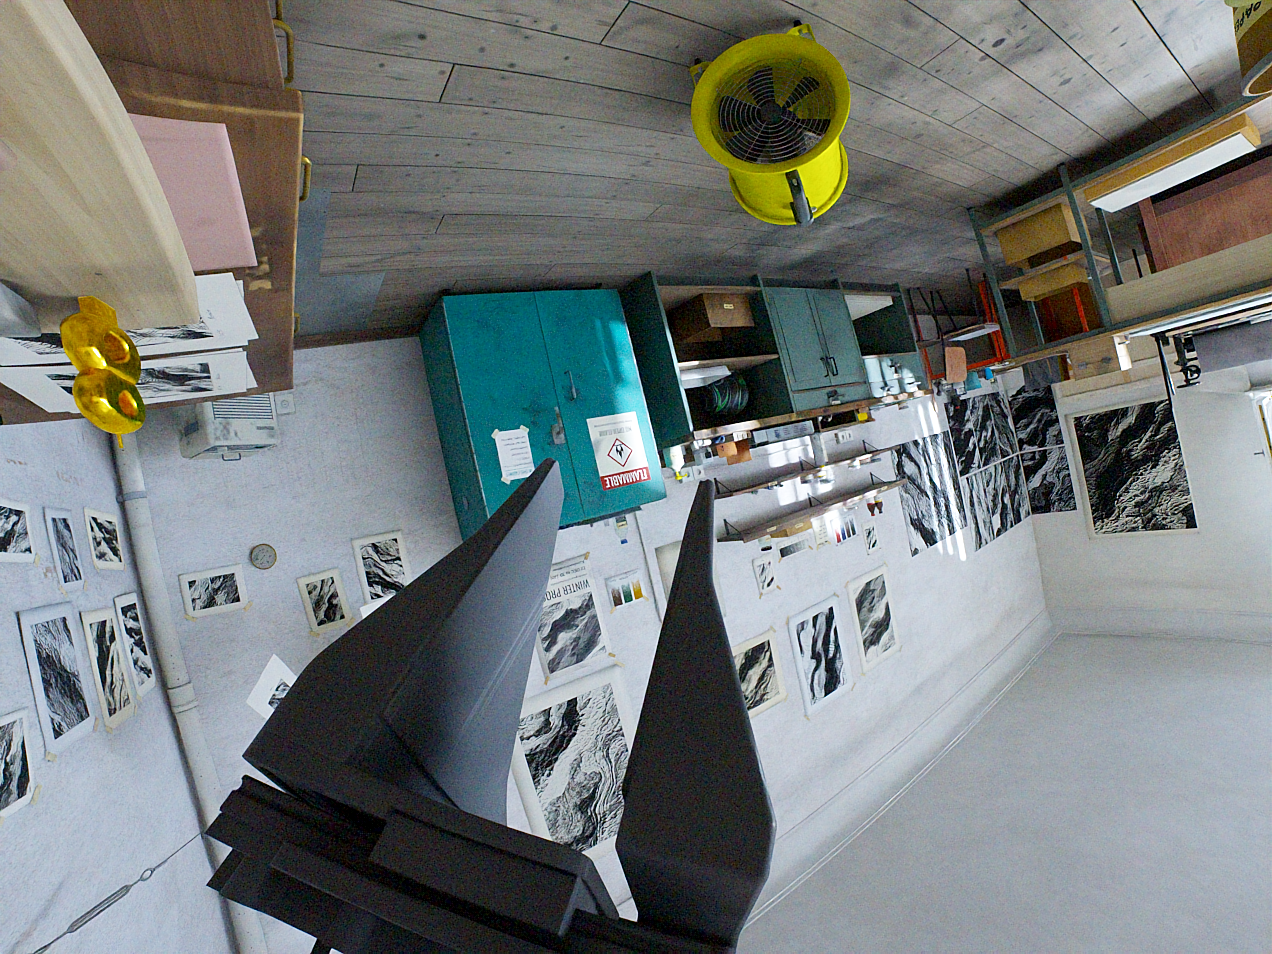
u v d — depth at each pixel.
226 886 0.073
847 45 1.380
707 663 0.092
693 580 0.106
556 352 2.676
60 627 1.340
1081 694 4.605
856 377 3.714
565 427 2.646
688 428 2.920
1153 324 2.248
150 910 1.479
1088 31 1.488
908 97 1.680
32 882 1.089
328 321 2.446
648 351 3.066
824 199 1.563
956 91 1.678
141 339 0.806
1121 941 2.457
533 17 1.092
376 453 2.668
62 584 1.408
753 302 3.415
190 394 1.116
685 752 0.081
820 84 1.293
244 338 0.934
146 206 0.231
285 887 0.078
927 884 3.081
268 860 0.074
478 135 1.469
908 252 3.471
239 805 0.080
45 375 0.833
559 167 1.750
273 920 2.111
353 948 0.068
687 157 1.864
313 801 0.088
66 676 1.320
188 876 1.764
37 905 1.095
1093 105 1.910
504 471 2.468
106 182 0.212
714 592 0.104
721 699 0.087
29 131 0.185
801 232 2.803
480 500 2.448
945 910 2.852
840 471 4.429
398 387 2.763
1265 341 3.356
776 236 2.797
